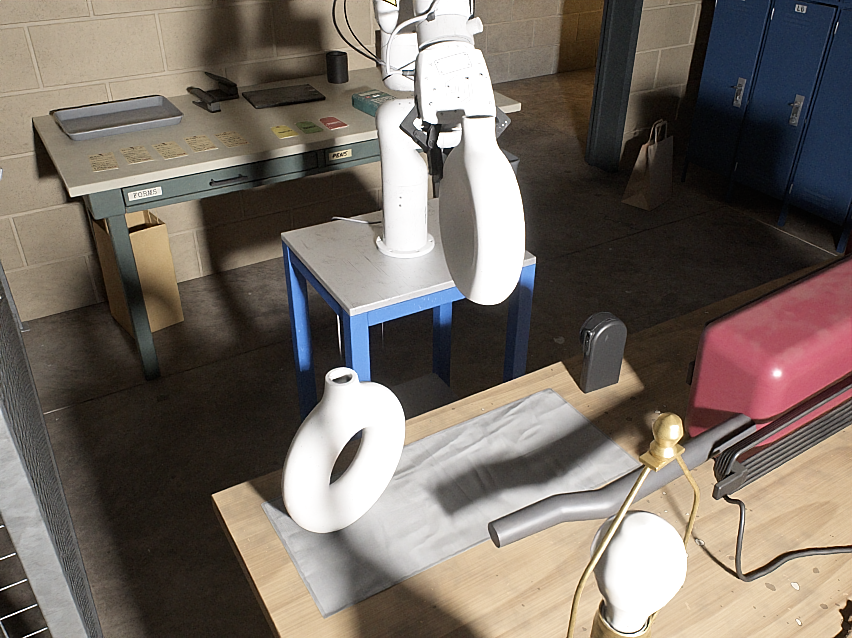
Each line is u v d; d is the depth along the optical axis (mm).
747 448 950
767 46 3335
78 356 2648
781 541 1008
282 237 1690
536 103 5113
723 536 1015
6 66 2416
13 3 2348
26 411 1648
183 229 2980
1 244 2659
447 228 1017
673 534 459
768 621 906
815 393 1040
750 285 3086
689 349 1379
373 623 901
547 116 4883
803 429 1055
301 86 2788
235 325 2818
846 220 3258
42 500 1296
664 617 910
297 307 1766
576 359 1352
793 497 1075
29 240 2701
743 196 3835
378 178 3336
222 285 3063
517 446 1159
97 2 2463
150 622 1765
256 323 2830
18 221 2652
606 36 3809
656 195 3691
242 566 991
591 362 1232
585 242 3399
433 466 1122
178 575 1876
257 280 3098
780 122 3382
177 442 2281
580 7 5575
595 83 3988
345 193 3285
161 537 1976
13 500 897
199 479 2153
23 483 893
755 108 3471
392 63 1441
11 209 2622
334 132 2409
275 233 3200
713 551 994
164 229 2646
